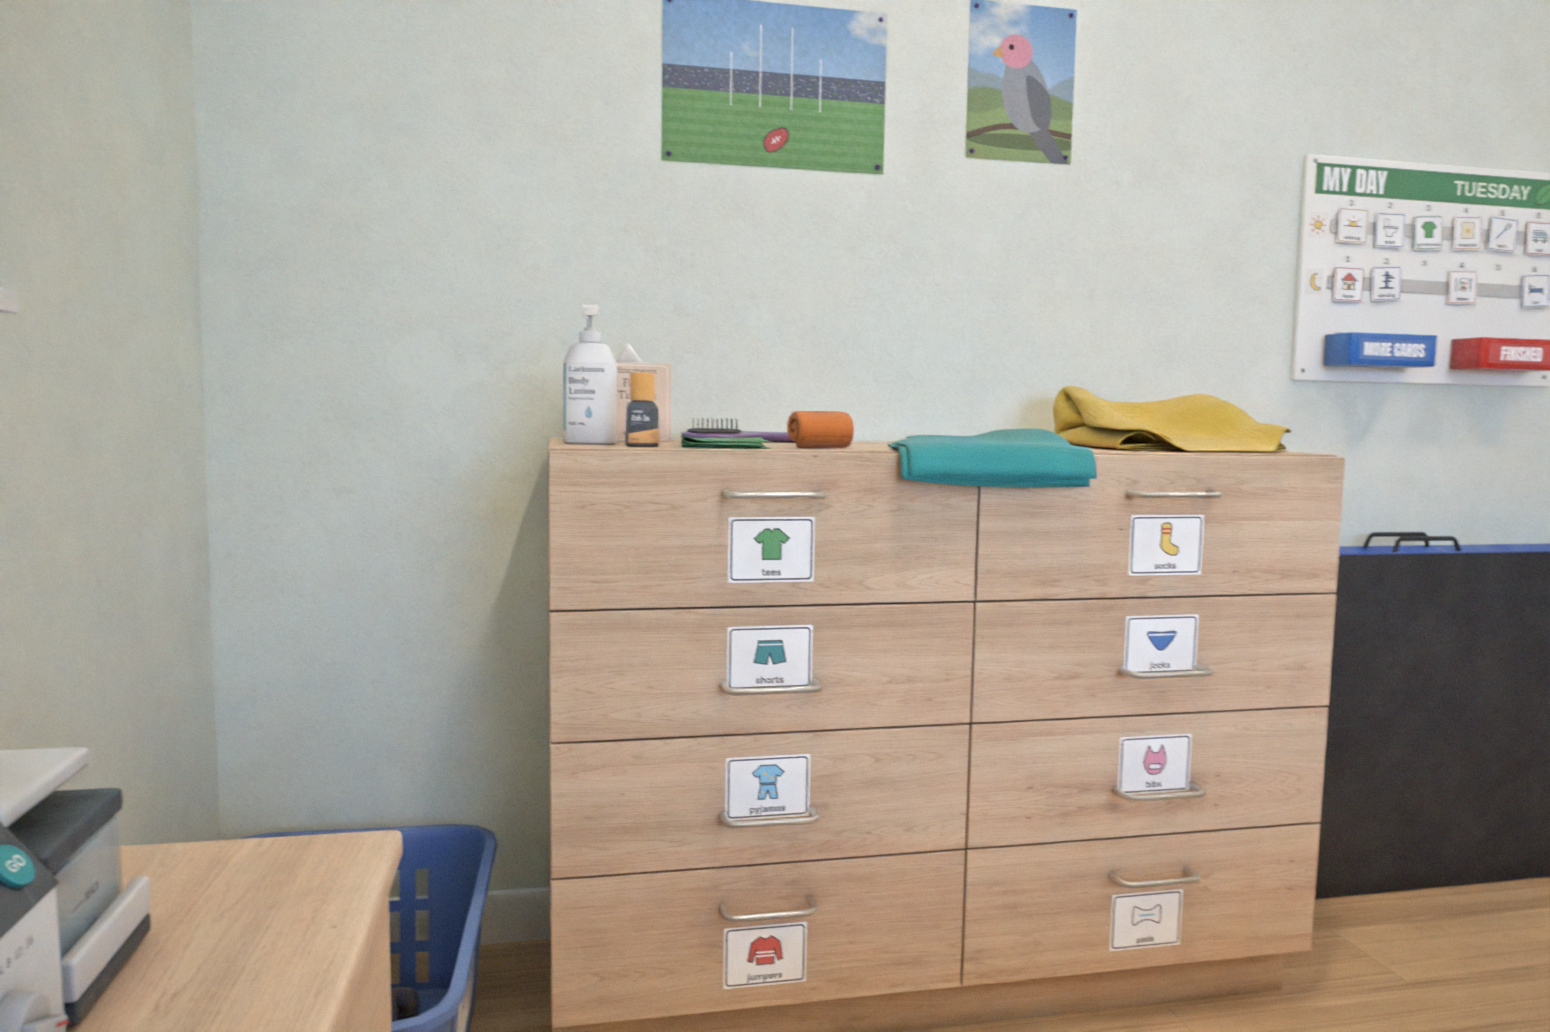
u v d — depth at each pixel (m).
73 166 1.251
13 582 1.110
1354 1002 1.734
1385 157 2.113
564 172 1.796
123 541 1.393
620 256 1.828
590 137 1.799
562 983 1.452
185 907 0.703
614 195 1.816
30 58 1.147
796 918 1.513
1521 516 2.265
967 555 1.512
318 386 1.749
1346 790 2.089
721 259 1.864
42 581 1.173
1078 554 1.547
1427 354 2.073
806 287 1.900
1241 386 2.097
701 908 1.482
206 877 0.748
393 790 1.838
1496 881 2.197
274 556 1.761
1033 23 1.936
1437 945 1.926
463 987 1.249
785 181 1.873
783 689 1.430
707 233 1.854
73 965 0.559
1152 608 1.581
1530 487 2.263
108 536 1.347
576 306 1.821
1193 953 1.655
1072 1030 1.645
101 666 1.324
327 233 1.729
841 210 1.899
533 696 1.872
